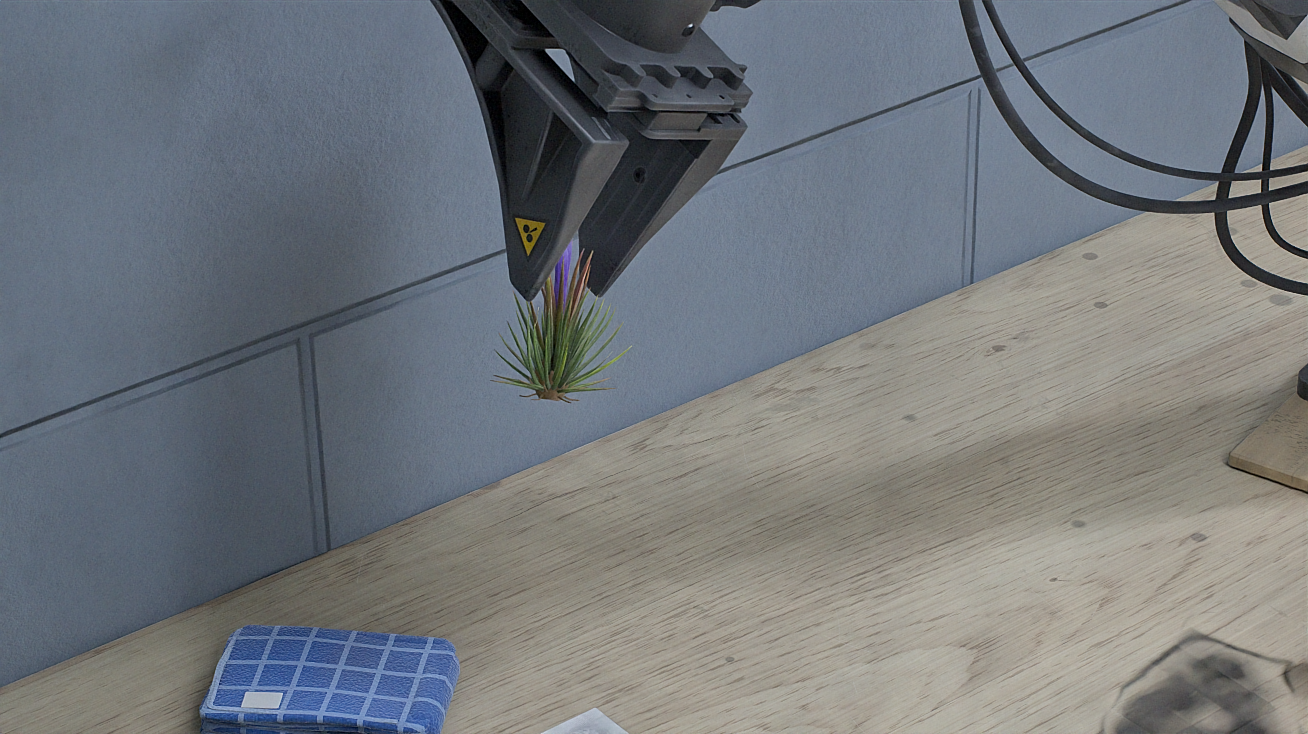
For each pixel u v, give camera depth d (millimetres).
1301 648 1321
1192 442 1470
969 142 1572
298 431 1366
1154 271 1621
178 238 1282
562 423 1468
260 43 1269
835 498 1432
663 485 1444
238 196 1293
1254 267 1390
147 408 1308
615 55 1077
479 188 1376
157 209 1270
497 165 1118
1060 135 1616
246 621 1352
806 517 1418
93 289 1265
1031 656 1319
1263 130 1726
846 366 1539
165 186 1267
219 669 1291
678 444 1476
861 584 1369
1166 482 1439
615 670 1315
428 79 1332
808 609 1353
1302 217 1672
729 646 1329
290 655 1298
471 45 1114
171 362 1306
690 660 1321
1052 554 1388
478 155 1368
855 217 1541
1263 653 1318
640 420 1501
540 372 1134
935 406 1503
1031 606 1352
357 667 1291
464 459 1437
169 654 1331
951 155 1568
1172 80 1657
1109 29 1606
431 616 1353
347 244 1341
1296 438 1455
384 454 1404
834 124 1504
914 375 1530
